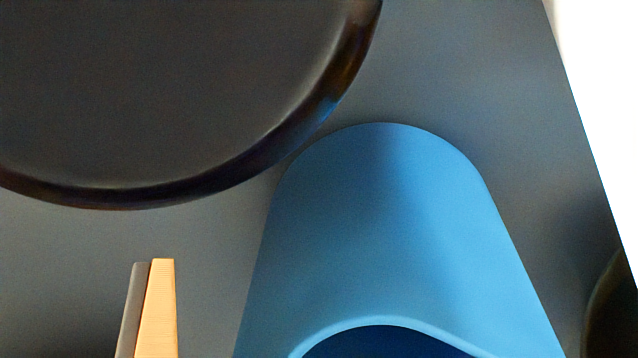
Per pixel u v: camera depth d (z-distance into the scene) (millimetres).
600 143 212
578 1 225
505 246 328
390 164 336
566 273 385
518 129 367
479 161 370
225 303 388
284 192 353
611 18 203
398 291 279
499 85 362
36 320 389
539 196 375
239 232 378
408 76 360
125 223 377
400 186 326
